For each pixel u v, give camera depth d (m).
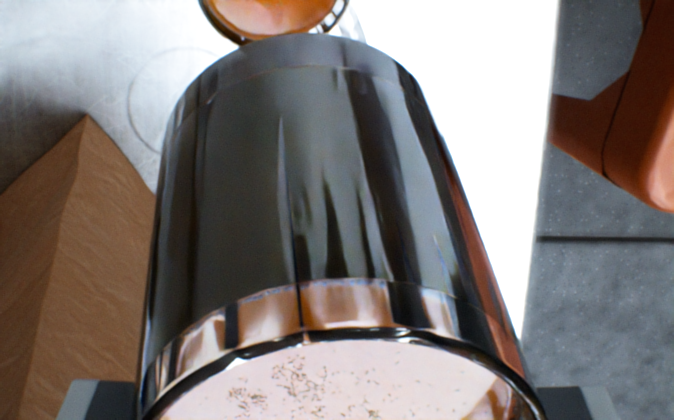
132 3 0.520
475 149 0.586
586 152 0.963
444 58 0.559
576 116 0.981
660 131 0.853
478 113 0.577
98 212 0.484
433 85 0.565
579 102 0.978
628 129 0.893
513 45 0.562
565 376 1.368
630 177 0.889
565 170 1.228
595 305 1.324
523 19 0.556
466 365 0.167
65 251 0.406
